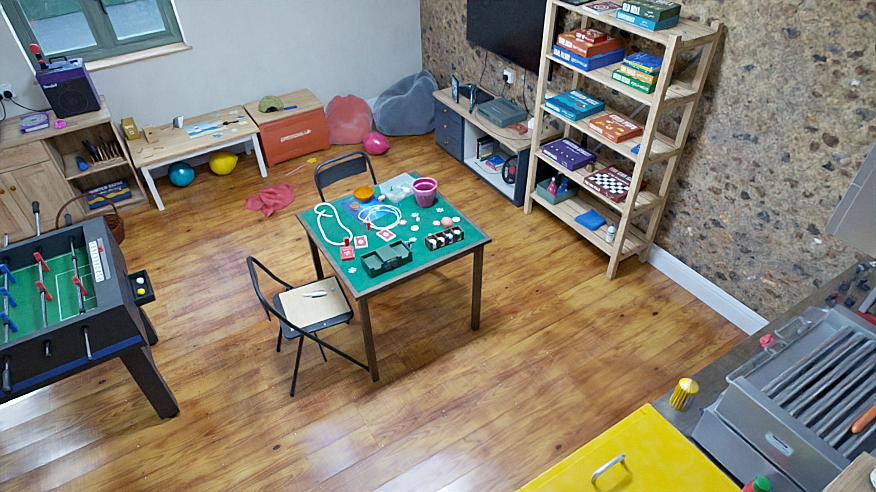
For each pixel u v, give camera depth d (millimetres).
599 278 3607
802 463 1387
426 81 4929
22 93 3853
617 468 1080
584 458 1098
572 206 3888
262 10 4409
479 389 2976
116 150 4208
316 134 4820
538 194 3992
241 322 3400
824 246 2665
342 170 3441
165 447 2760
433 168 4693
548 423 2806
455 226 2791
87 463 2702
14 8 3673
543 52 3322
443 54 5065
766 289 3037
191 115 4587
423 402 2924
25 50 3838
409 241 2800
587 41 3095
